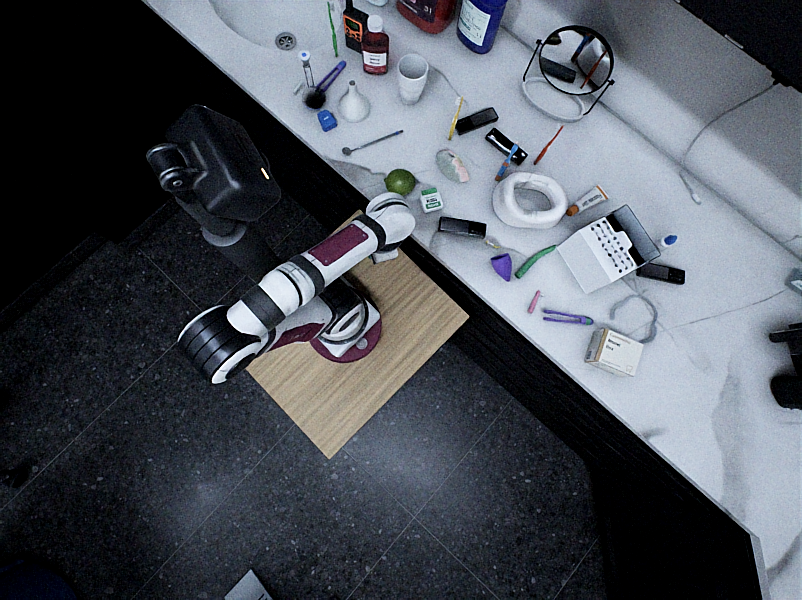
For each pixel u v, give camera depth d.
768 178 1.045
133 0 1.271
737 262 1.135
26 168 1.373
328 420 1.041
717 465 1.019
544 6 1.120
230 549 1.777
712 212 1.163
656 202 1.161
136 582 1.735
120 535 1.768
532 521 1.857
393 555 1.802
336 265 0.571
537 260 1.109
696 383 1.059
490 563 1.813
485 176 1.153
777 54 0.526
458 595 1.781
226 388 1.915
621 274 0.972
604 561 1.740
